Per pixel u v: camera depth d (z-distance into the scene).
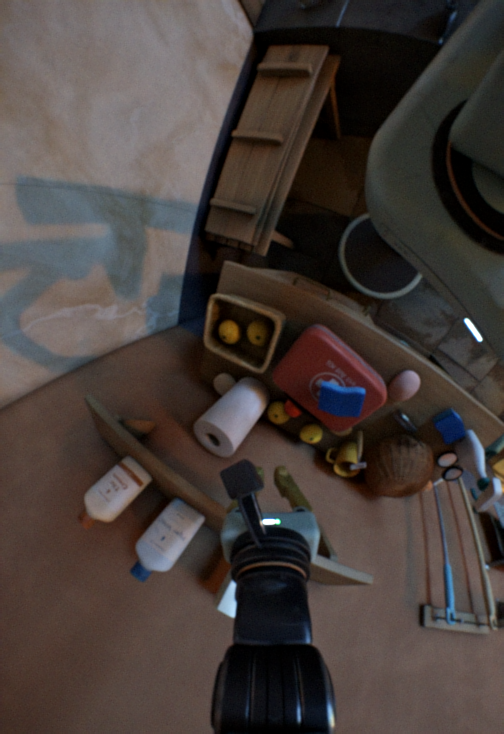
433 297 0.804
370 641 0.211
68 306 0.432
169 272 0.751
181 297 0.917
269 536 0.123
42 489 0.267
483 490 0.261
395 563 0.377
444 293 0.128
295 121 0.361
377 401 0.402
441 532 0.416
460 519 0.535
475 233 0.071
